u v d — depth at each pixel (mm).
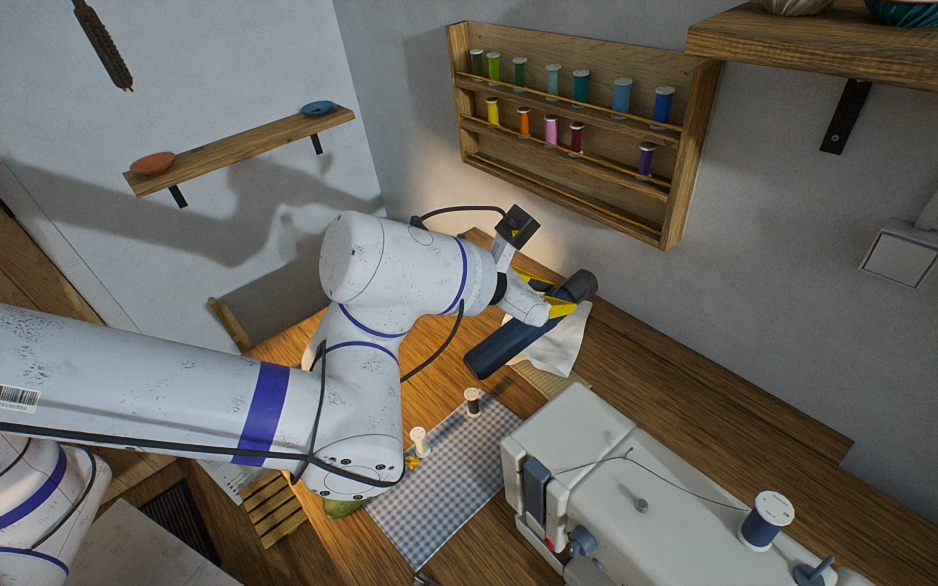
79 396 359
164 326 1492
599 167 841
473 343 1019
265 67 1334
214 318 1586
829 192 625
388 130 1488
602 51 768
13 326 355
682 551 408
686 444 795
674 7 660
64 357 360
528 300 605
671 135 704
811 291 708
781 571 390
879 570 632
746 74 632
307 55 1390
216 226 1451
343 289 473
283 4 1291
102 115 1155
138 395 375
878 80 390
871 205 596
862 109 556
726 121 682
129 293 1381
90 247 1267
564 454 487
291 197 1562
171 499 1635
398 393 519
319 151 1546
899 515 680
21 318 364
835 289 680
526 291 618
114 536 924
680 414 838
